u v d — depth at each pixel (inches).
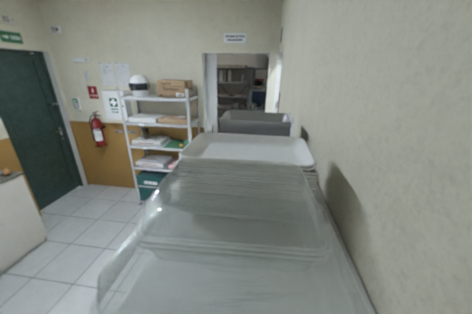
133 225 111.03
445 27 6.60
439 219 6.32
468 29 5.84
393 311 8.04
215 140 17.17
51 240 100.70
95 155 139.02
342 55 15.36
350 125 13.12
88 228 108.50
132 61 111.88
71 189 139.82
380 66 10.17
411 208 7.49
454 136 6.03
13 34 97.95
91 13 105.56
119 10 103.21
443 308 5.99
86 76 118.74
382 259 8.95
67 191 136.97
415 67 7.79
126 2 101.42
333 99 16.64
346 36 14.84
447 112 6.31
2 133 96.53
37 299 75.20
